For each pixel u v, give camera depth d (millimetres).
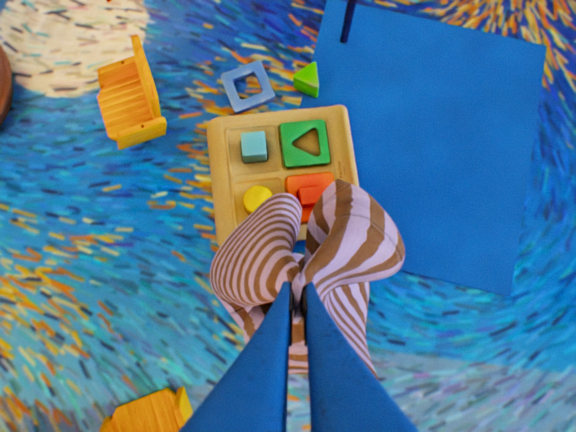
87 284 481
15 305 478
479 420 450
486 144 500
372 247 217
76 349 468
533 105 508
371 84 515
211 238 488
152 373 463
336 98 513
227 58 527
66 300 478
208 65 526
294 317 162
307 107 511
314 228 296
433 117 507
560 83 515
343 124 486
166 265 483
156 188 499
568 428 447
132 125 505
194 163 504
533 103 508
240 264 295
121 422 447
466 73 516
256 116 493
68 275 483
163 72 525
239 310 468
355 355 105
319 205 301
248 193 450
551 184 494
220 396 87
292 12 537
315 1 539
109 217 494
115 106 510
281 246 232
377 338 466
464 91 512
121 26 537
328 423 78
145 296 478
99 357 467
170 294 478
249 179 479
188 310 474
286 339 118
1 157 509
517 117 505
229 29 534
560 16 531
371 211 254
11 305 478
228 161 482
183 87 521
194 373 462
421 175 495
